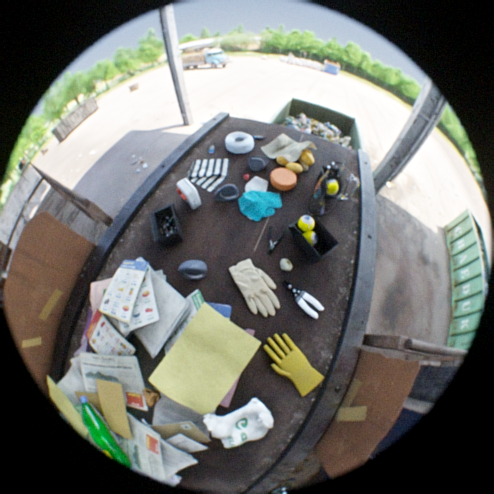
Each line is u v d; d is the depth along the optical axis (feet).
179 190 2.132
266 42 74.258
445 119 37.207
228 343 1.352
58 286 1.453
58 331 1.424
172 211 2.039
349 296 1.765
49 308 1.278
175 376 1.161
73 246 1.633
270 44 71.357
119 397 1.006
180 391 1.094
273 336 1.639
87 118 36.682
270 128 3.311
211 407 1.091
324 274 1.913
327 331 1.630
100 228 5.510
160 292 1.664
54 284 1.379
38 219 0.999
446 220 14.015
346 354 1.405
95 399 0.911
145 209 2.381
